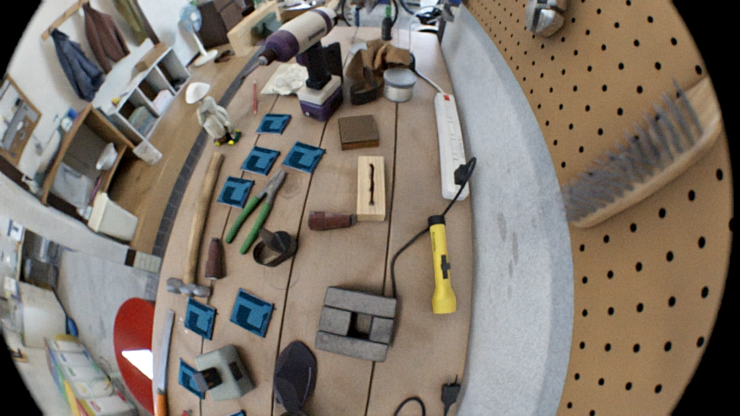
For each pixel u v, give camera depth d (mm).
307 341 295
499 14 201
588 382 59
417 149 422
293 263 344
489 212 315
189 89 297
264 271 339
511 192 256
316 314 312
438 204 376
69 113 518
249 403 247
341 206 379
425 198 381
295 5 2226
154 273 1148
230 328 300
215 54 1741
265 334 297
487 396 191
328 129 448
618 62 53
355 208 377
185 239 362
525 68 177
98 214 698
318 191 392
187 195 400
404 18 2424
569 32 92
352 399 257
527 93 183
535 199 202
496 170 301
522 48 173
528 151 217
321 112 425
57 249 1085
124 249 858
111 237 928
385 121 452
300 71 516
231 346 278
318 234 361
